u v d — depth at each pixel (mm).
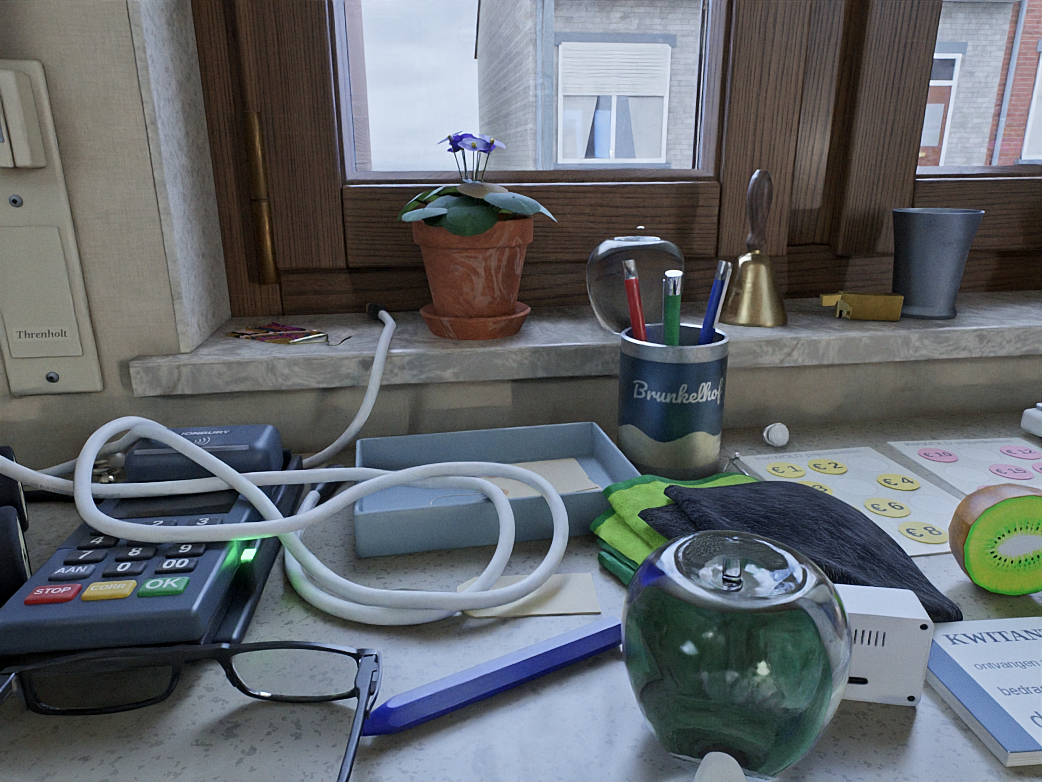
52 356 519
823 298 632
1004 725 276
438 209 538
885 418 643
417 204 606
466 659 324
